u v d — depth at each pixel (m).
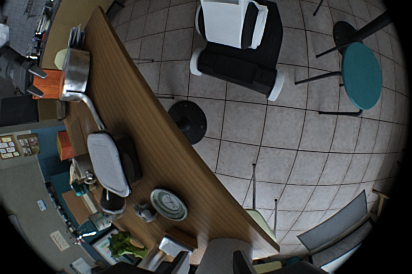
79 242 1.146
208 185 0.215
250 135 0.863
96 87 0.344
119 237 0.310
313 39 0.627
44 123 1.514
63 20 0.837
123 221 0.372
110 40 0.310
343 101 0.560
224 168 0.946
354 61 0.252
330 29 0.546
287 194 0.742
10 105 0.890
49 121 1.637
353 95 0.268
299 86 0.710
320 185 0.625
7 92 1.366
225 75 0.726
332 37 0.550
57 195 1.446
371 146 0.402
